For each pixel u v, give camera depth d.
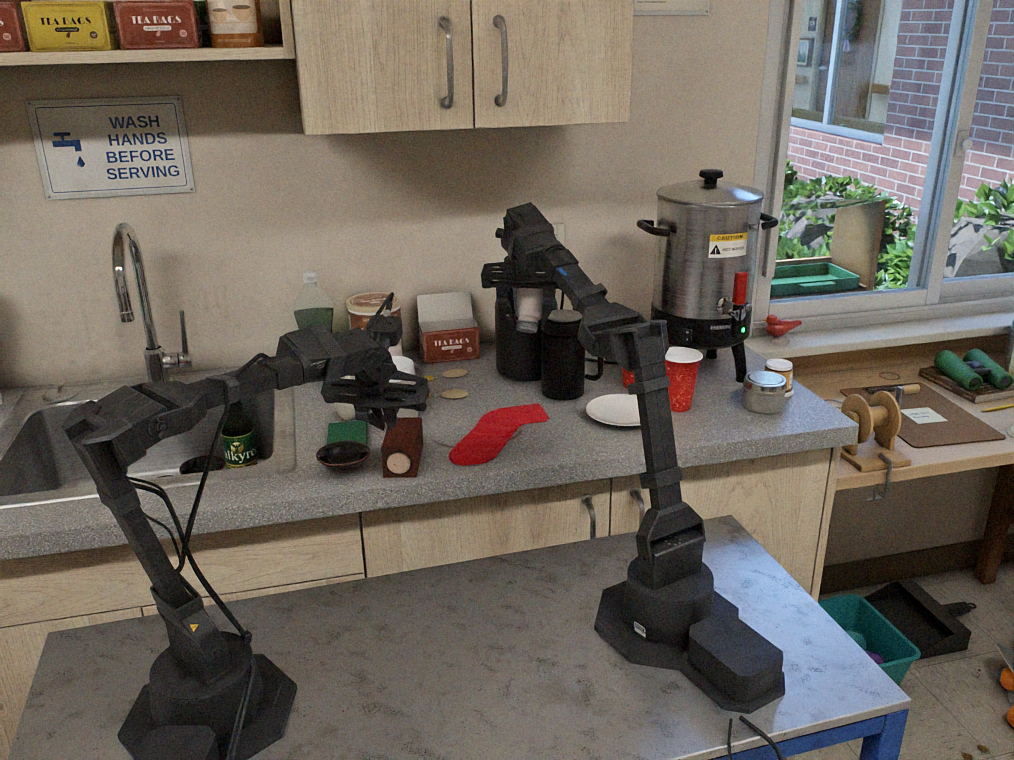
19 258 1.700
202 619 1.014
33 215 1.677
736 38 1.891
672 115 1.920
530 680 1.160
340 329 1.916
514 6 1.448
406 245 1.882
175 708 1.026
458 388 1.762
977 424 1.960
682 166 1.971
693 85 1.906
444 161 1.834
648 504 1.586
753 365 1.862
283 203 1.785
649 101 1.895
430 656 1.205
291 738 1.069
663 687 1.145
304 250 1.831
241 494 1.377
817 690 1.137
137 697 1.124
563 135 1.877
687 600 1.185
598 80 1.529
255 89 1.691
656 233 1.642
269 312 1.862
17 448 1.575
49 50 1.391
